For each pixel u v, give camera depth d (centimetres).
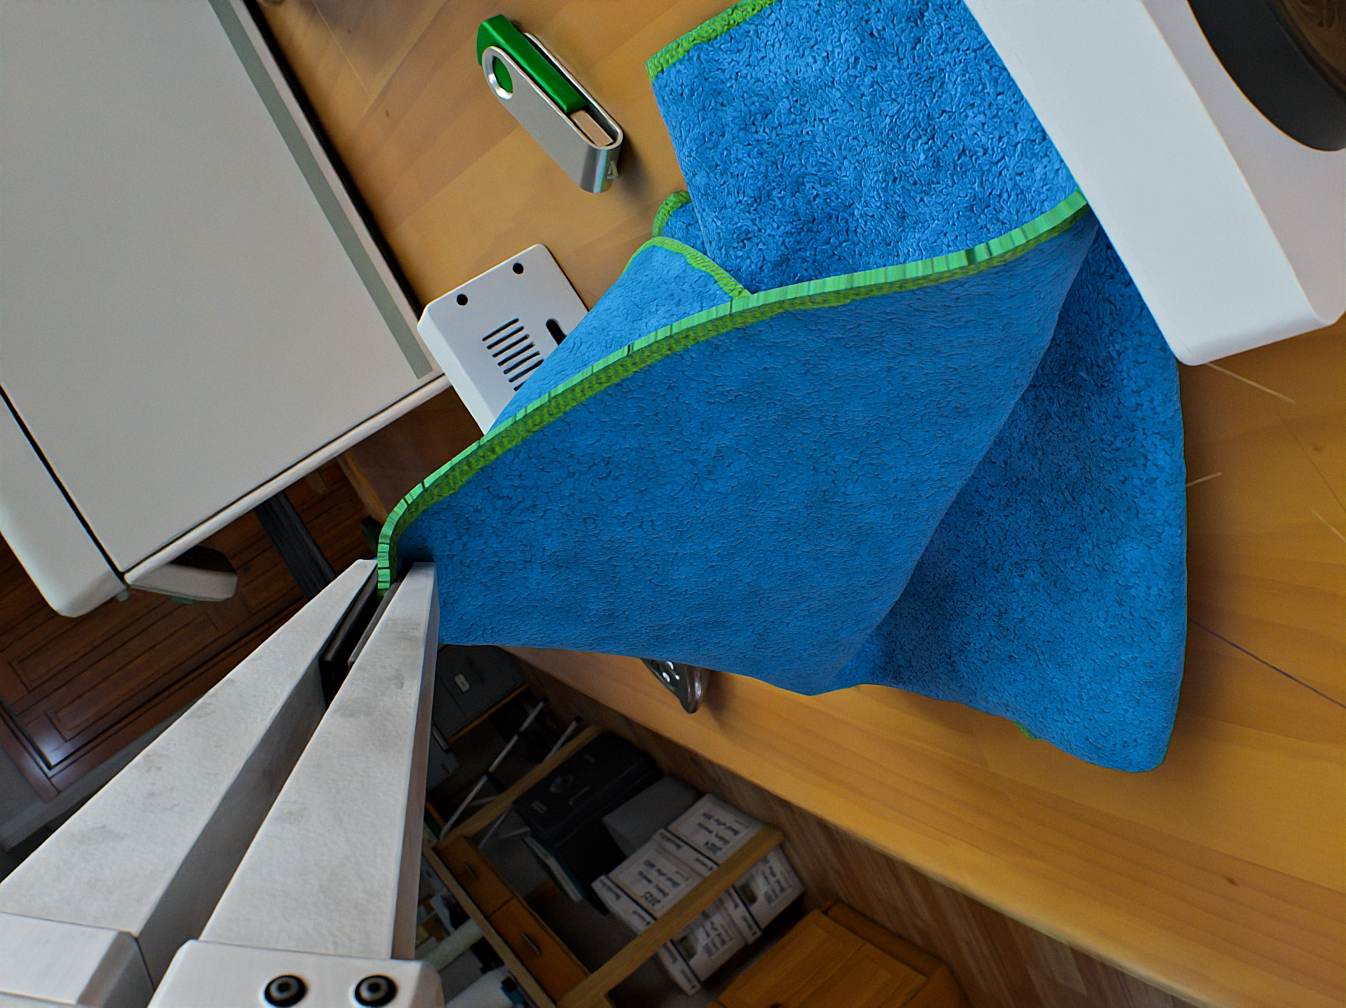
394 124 34.8
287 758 12.6
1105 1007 199.3
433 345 30.0
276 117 39.5
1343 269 8.7
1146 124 8.7
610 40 22.0
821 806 39.6
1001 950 226.2
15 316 35.3
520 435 15.8
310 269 40.8
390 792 10.9
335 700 12.6
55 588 36.7
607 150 23.5
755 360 14.8
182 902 9.5
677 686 41.0
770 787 43.4
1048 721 20.0
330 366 41.5
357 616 15.0
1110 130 9.0
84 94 35.8
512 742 476.5
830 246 19.1
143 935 8.7
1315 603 15.3
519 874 454.5
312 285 40.9
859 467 17.1
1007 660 20.7
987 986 246.4
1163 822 22.0
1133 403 15.0
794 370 15.0
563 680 64.4
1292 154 8.6
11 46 34.2
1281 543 15.3
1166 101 8.4
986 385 15.5
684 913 293.2
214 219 38.7
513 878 453.7
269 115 39.4
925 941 263.5
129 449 37.7
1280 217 8.3
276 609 435.4
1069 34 8.8
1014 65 9.4
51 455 36.3
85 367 36.7
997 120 14.7
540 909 422.6
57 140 35.5
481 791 544.8
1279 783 18.2
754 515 17.8
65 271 36.1
